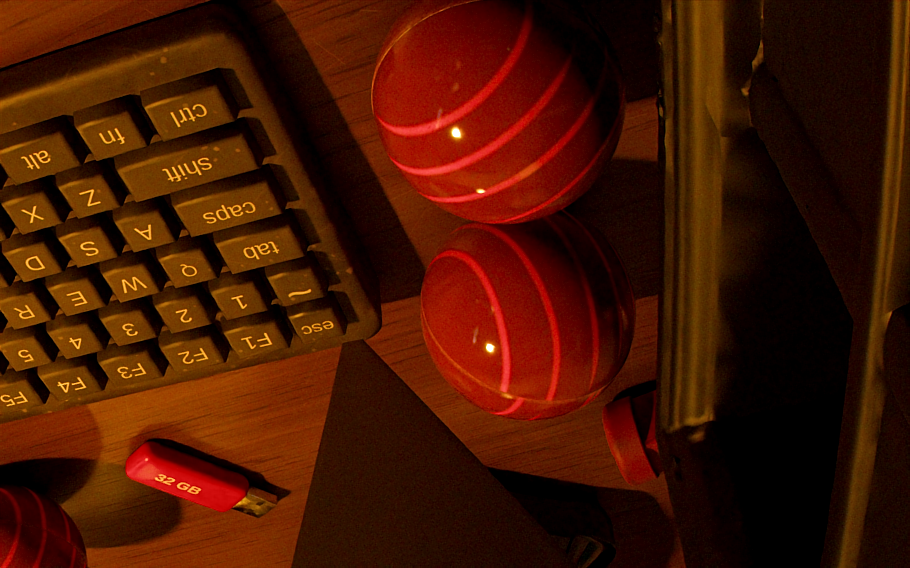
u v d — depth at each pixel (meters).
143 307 0.439
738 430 0.344
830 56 0.237
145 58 0.370
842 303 0.321
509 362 0.384
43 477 0.559
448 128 0.325
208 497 0.544
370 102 0.391
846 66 0.228
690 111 0.304
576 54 0.316
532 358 0.381
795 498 0.320
